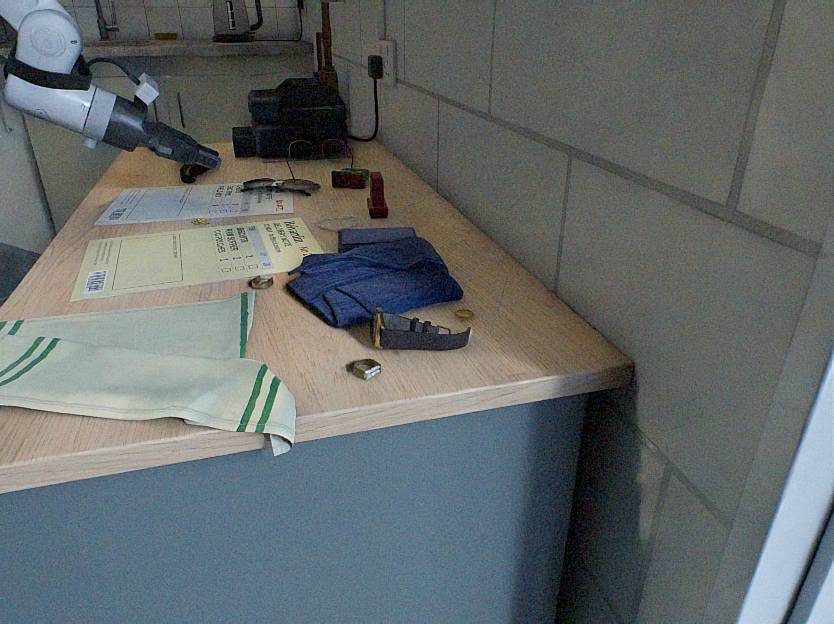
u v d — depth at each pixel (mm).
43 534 480
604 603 663
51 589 505
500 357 557
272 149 1291
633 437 569
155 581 531
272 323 619
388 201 1016
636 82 502
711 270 444
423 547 605
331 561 579
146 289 692
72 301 666
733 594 460
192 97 2471
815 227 358
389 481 555
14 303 662
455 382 520
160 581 533
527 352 565
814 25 343
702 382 468
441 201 1016
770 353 401
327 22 1716
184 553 527
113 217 934
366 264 685
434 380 523
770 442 407
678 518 518
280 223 907
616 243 558
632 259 537
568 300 659
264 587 570
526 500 617
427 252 684
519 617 699
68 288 698
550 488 619
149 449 450
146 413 472
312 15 2409
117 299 671
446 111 975
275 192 1063
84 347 558
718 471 463
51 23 803
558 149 640
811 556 446
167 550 520
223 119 2539
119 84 2381
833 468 405
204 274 731
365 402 493
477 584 653
